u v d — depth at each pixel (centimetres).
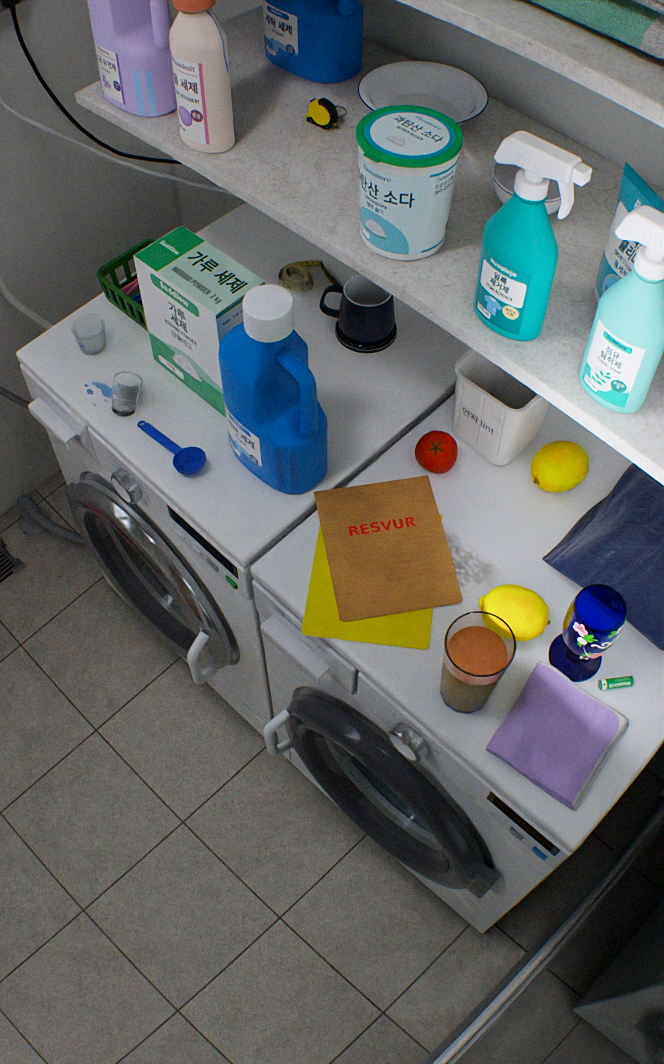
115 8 113.3
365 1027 174.7
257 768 205.8
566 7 71.0
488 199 116.3
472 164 120.4
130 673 217.9
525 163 85.4
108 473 163.0
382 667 127.4
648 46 67.7
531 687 124.2
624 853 187.3
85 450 165.1
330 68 128.9
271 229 174.9
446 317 104.5
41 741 208.2
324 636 129.7
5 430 223.0
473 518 140.1
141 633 223.5
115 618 225.6
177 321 140.4
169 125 125.7
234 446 143.3
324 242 112.0
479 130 125.0
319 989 179.2
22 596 228.5
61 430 159.4
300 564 135.9
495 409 134.5
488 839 137.9
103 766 205.4
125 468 150.1
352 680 133.5
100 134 186.5
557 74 118.6
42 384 158.0
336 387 153.5
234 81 132.1
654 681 125.8
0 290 181.3
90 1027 173.1
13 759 205.6
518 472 144.6
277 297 118.9
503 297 98.2
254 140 123.2
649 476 137.8
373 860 194.6
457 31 125.7
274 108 127.7
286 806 201.2
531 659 127.9
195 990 178.6
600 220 114.7
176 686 216.3
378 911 188.4
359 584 133.9
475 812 134.0
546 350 102.0
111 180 197.9
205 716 212.4
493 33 72.7
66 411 155.6
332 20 122.0
